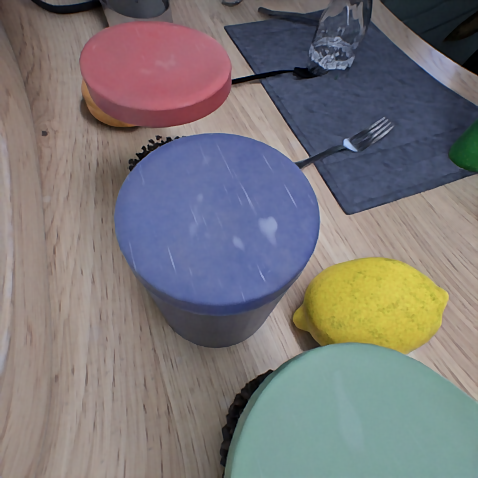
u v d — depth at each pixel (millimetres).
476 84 430
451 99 409
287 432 96
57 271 251
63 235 269
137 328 232
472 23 966
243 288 119
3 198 227
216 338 187
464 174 340
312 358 108
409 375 107
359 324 180
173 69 195
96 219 280
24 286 207
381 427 100
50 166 309
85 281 249
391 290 177
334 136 359
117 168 314
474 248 295
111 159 320
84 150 324
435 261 284
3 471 172
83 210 284
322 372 106
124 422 201
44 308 225
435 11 886
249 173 153
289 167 156
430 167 344
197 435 200
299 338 238
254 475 90
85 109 358
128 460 193
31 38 410
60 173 305
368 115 385
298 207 144
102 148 327
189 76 192
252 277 123
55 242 265
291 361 108
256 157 159
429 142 366
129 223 131
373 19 517
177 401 209
